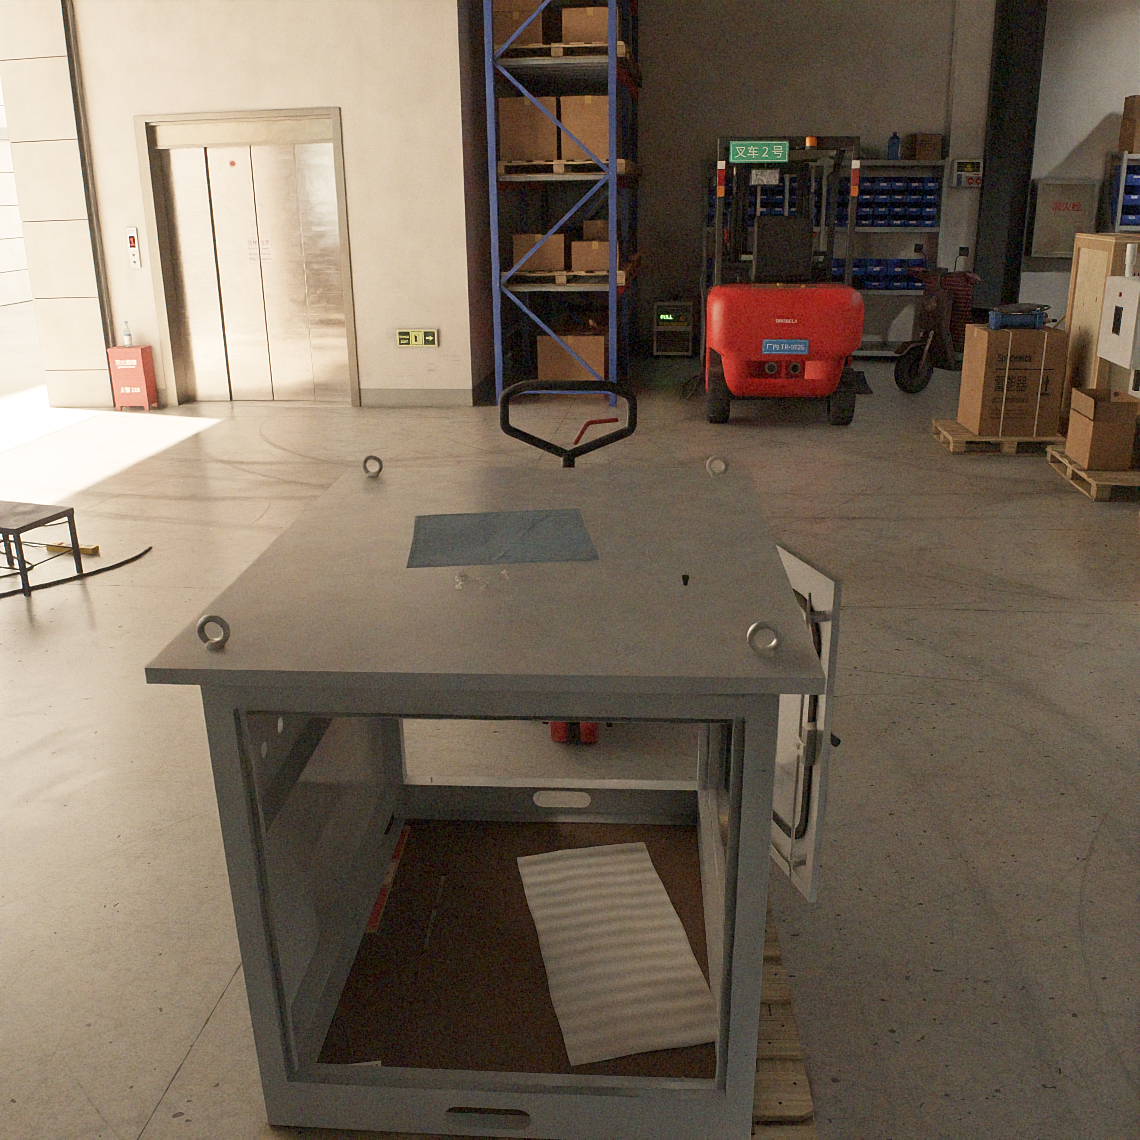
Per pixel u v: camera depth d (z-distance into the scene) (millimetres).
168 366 9538
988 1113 2138
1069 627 4540
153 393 9554
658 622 1757
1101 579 5091
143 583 5215
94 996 2495
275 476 7166
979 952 2608
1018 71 10707
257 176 9138
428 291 9074
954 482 6803
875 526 5935
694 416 8856
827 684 2260
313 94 8641
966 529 5865
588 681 1574
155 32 8608
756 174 8872
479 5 9131
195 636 1726
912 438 8008
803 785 2435
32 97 8840
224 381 9754
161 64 8688
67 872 2966
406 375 9336
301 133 8850
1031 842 3047
